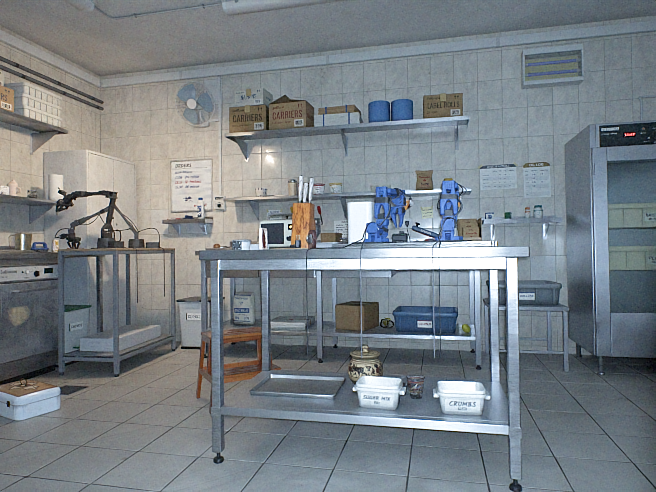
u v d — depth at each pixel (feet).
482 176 13.458
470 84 13.567
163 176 15.736
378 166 14.134
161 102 15.781
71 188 13.665
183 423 8.088
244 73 15.096
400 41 13.907
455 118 12.693
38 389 8.707
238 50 14.381
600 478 5.984
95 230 13.868
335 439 7.335
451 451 6.834
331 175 14.454
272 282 14.843
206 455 6.810
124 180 15.197
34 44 13.668
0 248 12.431
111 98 16.212
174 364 12.320
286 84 14.808
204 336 9.225
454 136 13.654
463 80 13.611
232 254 6.401
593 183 10.600
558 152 13.026
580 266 11.607
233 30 13.069
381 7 11.929
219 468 6.398
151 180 15.835
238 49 14.310
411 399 6.742
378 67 14.167
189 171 15.484
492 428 5.748
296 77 14.738
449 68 13.702
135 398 9.497
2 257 10.169
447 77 13.712
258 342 9.978
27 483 6.052
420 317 12.041
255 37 13.517
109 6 11.703
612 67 12.746
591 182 10.740
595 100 12.832
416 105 13.903
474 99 13.537
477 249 5.692
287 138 14.782
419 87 13.889
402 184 13.971
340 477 6.099
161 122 15.774
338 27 12.975
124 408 8.900
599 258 10.553
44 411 8.650
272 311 14.840
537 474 6.108
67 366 12.246
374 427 7.789
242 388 7.389
